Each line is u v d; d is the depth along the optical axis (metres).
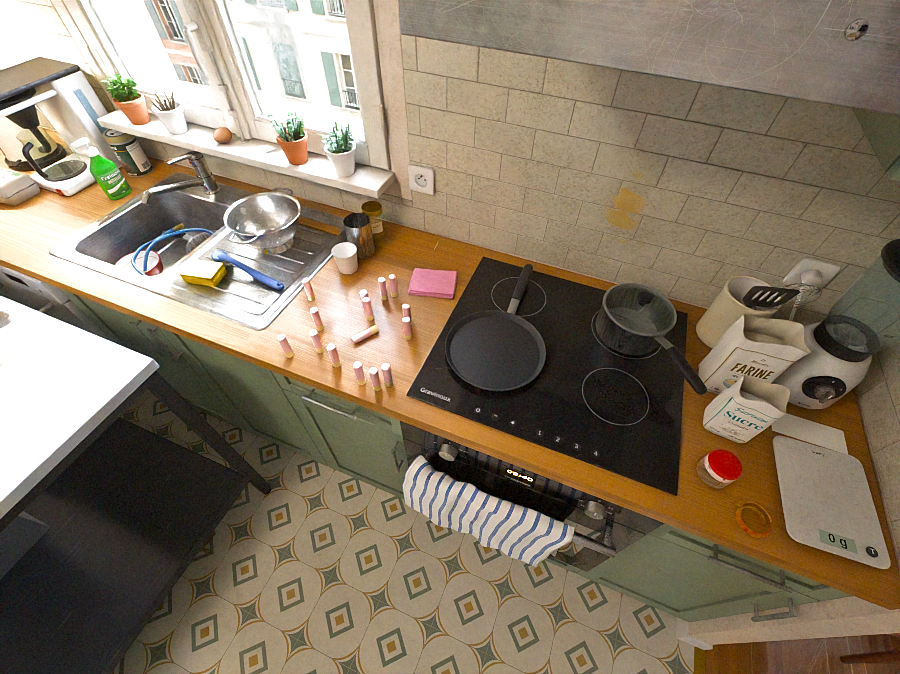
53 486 1.424
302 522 1.586
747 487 0.811
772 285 1.004
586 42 0.412
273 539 1.545
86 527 1.345
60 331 1.008
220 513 1.396
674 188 0.925
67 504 1.388
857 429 0.898
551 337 1.032
